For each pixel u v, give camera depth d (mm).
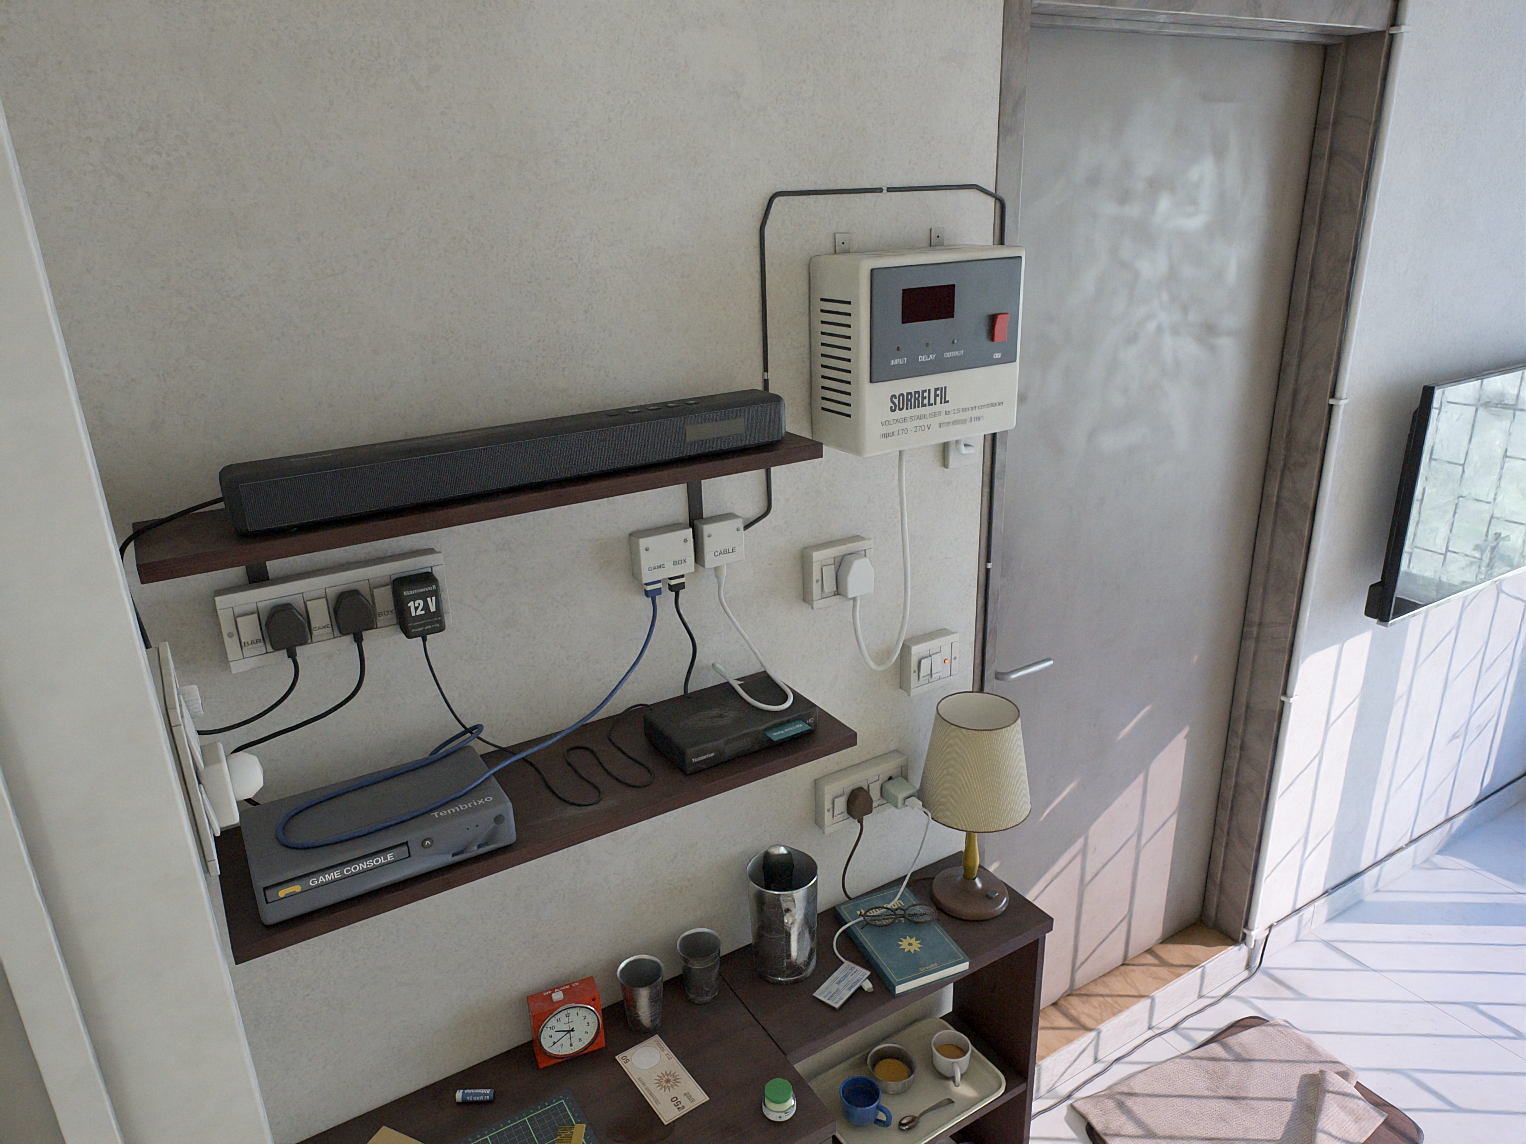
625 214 1175
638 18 1120
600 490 1091
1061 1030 2228
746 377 1318
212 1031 754
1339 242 1925
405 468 986
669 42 1145
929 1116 1694
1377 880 2745
